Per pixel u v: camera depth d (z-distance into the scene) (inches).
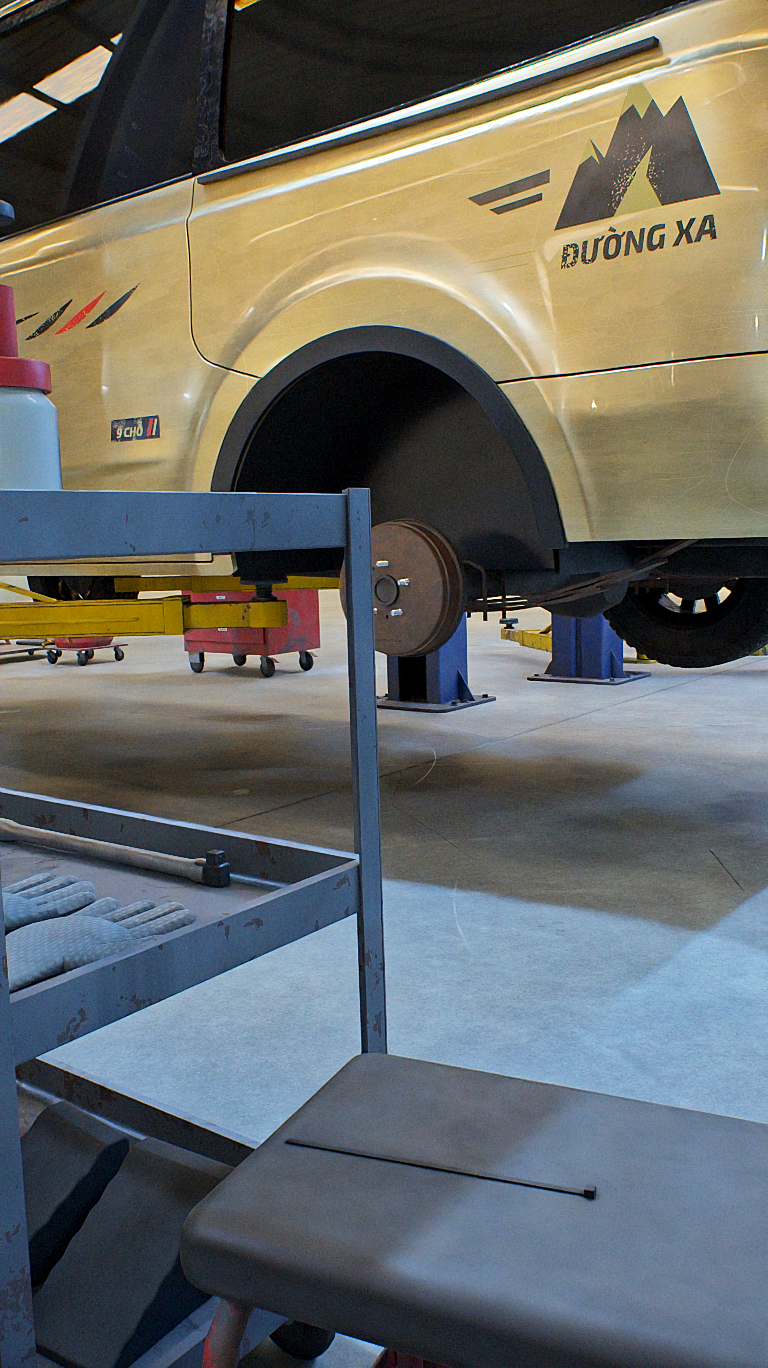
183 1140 48.28
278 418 100.82
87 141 166.44
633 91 75.28
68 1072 52.78
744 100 71.46
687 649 146.72
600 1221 26.08
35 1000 29.34
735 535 76.60
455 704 199.15
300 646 257.48
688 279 74.20
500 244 83.05
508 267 82.68
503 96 82.53
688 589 148.88
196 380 102.39
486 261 83.83
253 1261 25.94
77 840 47.25
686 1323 22.66
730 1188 27.21
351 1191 27.57
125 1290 37.11
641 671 237.84
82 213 112.19
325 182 92.20
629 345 77.25
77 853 47.36
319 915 38.29
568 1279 24.10
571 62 79.14
